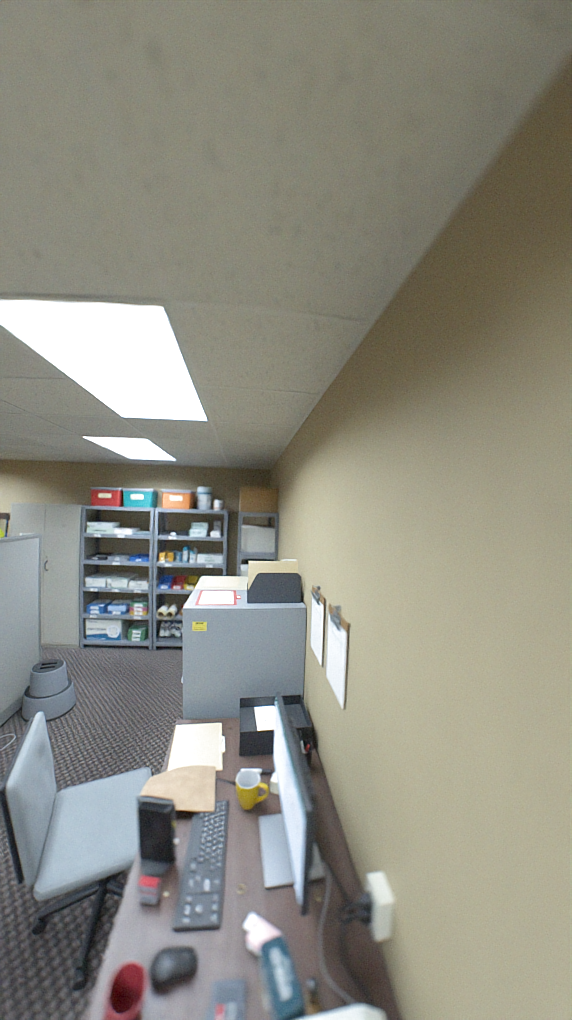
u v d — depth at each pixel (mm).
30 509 3438
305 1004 502
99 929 1000
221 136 395
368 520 884
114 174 445
